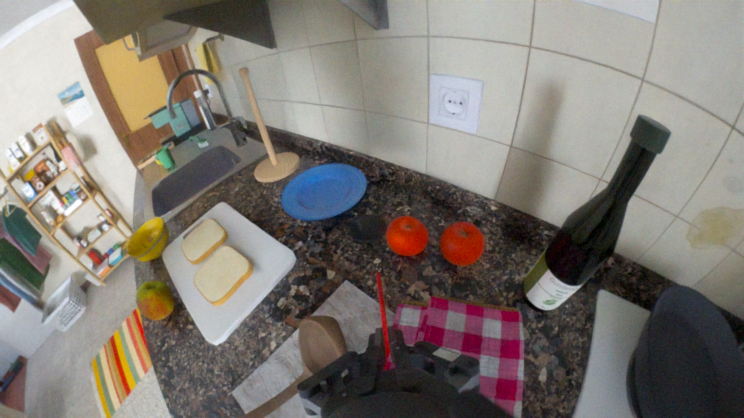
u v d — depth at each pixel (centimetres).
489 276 31.3
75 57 68.0
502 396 17.7
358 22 33.4
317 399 11.3
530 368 20.2
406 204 45.2
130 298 118.5
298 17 39.9
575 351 19.8
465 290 30.2
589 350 19.2
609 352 17.4
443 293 30.4
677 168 13.6
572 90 20.3
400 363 13.0
